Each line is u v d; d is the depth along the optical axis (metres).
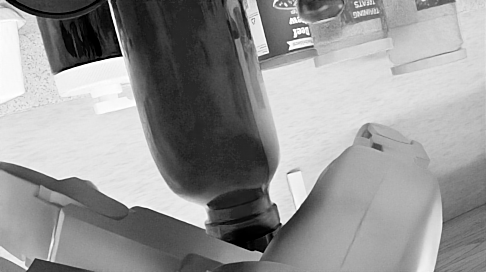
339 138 0.869
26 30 0.633
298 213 0.137
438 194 0.155
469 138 0.998
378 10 0.697
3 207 0.155
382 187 0.143
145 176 0.727
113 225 0.139
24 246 0.153
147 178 0.728
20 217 0.152
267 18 0.653
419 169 0.164
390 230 0.128
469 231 0.877
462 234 0.871
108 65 0.497
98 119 0.703
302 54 0.655
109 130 0.708
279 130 0.821
